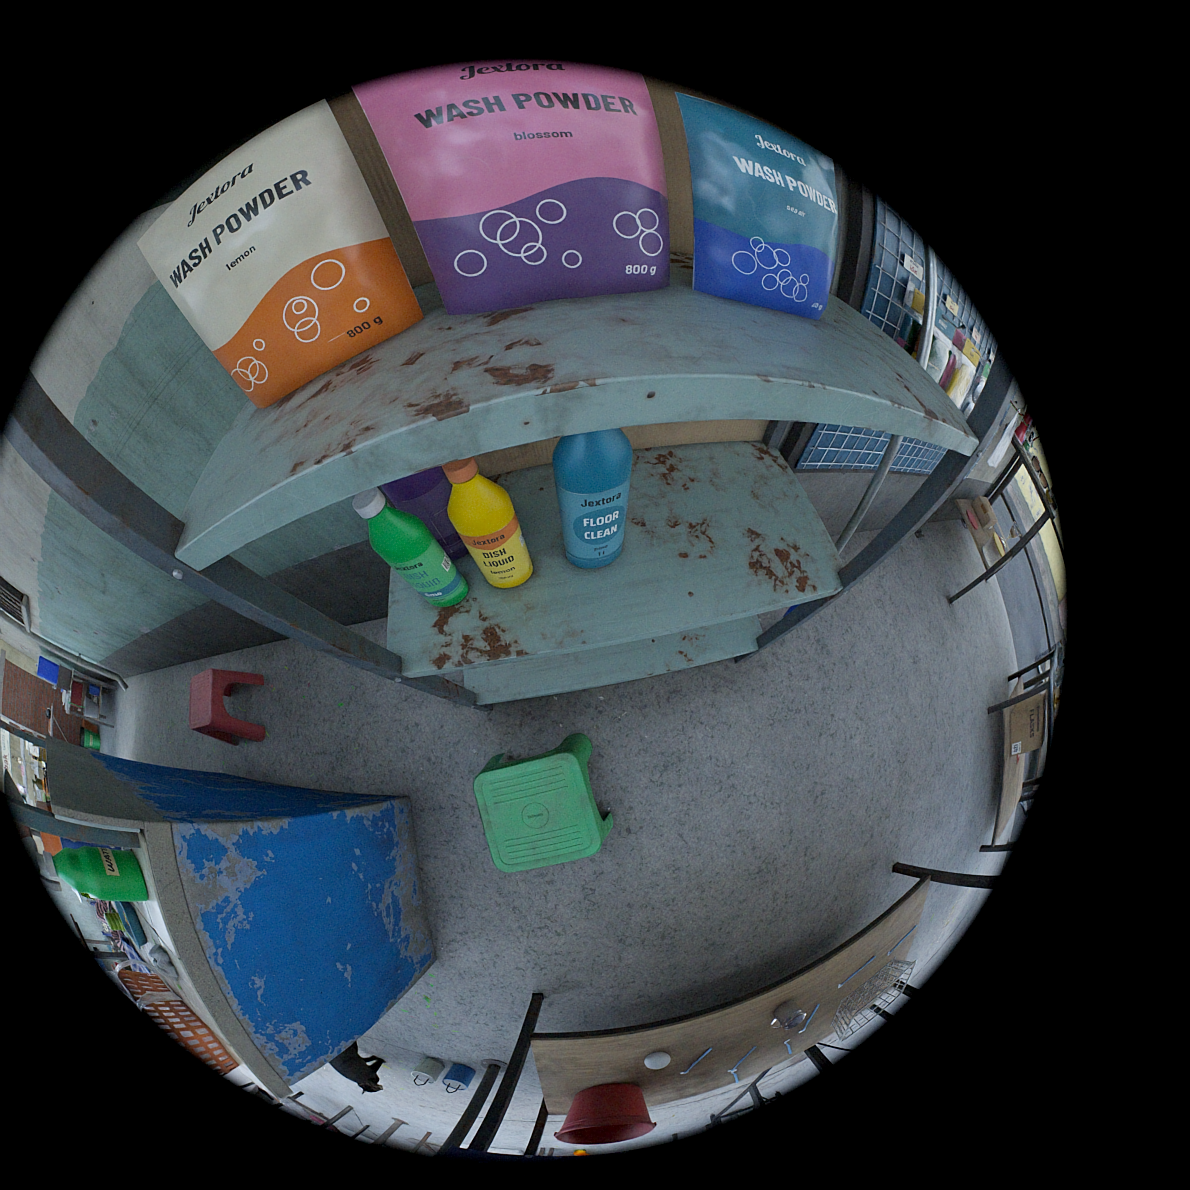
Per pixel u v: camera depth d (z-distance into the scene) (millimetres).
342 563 798
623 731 856
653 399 118
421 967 573
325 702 1064
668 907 631
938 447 327
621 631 436
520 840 579
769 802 678
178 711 1241
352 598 976
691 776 769
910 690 620
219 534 147
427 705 991
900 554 791
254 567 729
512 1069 232
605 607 453
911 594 726
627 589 456
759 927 514
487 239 109
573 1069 264
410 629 500
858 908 381
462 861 793
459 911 729
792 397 105
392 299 154
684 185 116
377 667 424
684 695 855
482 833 819
